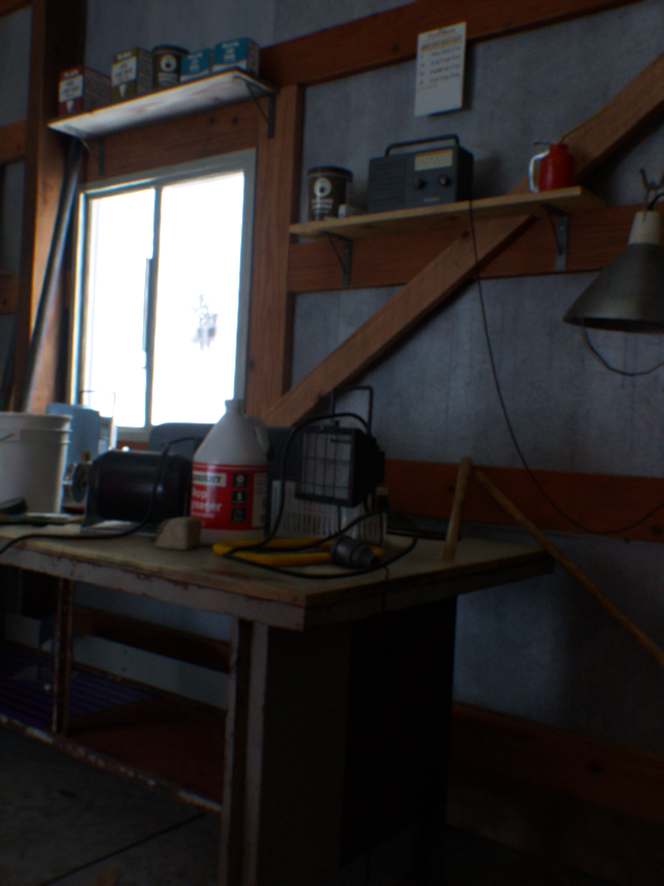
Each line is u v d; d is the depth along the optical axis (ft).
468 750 7.185
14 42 11.573
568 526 6.704
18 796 7.421
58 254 10.100
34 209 10.226
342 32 8.112
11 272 11.238
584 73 6.826
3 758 8.226
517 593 7.085
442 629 5.938
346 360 7.858
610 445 6.647
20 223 11.412
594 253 6.620
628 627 5.950
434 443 7.581
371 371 7.997
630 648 6.527
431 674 5.849
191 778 6.062
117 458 6.327
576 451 6.808
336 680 4.999
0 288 11.438
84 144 10.013
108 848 6.597
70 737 6.726
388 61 7.833
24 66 11.423
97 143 10.283
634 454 6.536
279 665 4.590
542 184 6.433
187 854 6.566
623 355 6.600
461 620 7.389
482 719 7.113
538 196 6.376
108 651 8.317
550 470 6.807
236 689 4.631
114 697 7.733
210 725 7.149
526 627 7.033
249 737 4.662
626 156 6.615
